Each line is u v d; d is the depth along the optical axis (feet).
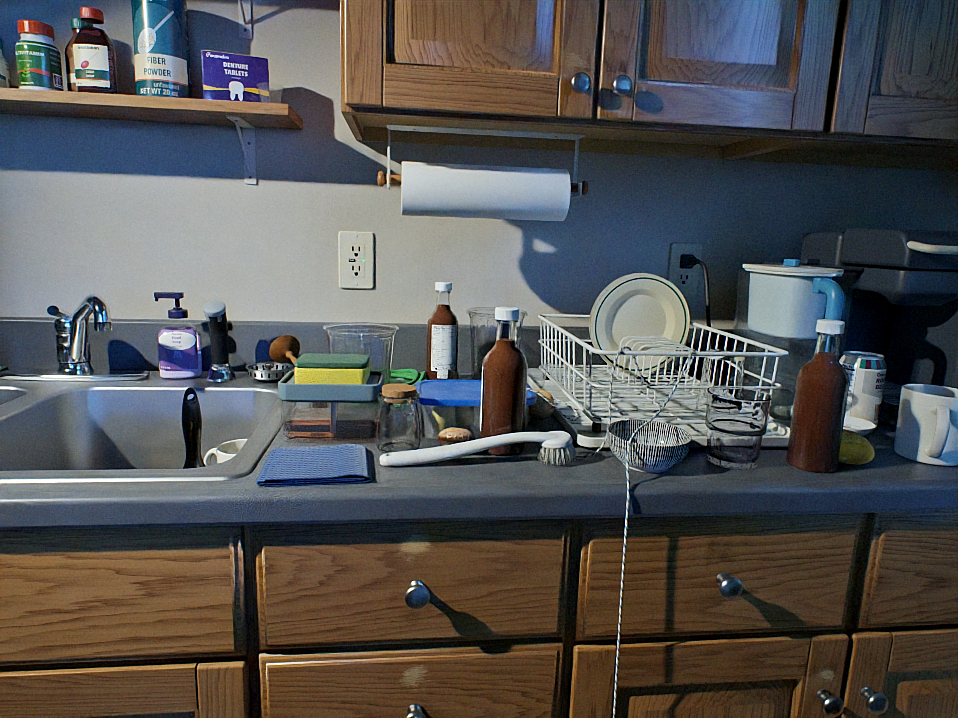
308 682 2.453
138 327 4.008
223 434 3.704
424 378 3.893
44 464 3.299
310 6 3.837
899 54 3.250
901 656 2.761
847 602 2.693
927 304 3.368
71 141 3.826
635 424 2.803
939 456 2.740
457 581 2.444
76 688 2.348
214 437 3.701
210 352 4.089
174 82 3.521
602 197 4.264
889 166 4.430
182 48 3.539
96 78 3.441
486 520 2.435
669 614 2.583
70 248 3.940
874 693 2.708
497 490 2.362
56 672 2.332
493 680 2.546
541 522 2.454
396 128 3.423
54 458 3.393
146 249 3.992
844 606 2.690
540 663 2.557
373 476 2.442
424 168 3.368
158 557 2.290
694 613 2.596
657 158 4.257
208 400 3.668
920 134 3.342
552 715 2.616
